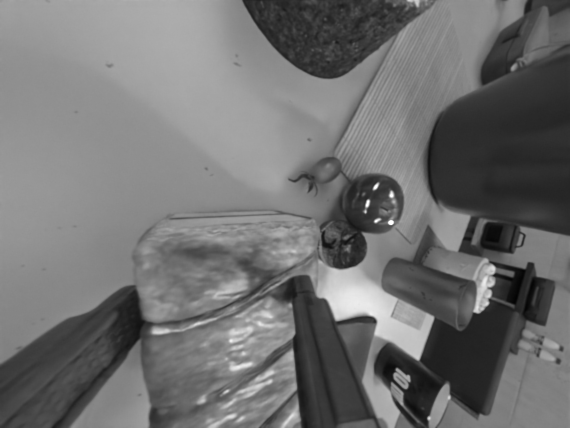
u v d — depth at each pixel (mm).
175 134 152
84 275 134
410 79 300
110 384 149
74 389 65
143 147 142
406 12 143
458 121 303
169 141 150
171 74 146
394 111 288
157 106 144
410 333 419
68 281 130
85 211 130
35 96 114
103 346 75
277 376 117
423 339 460
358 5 134
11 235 115
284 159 206
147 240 79
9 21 106
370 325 301
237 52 169
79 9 118
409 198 341
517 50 394
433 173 344
